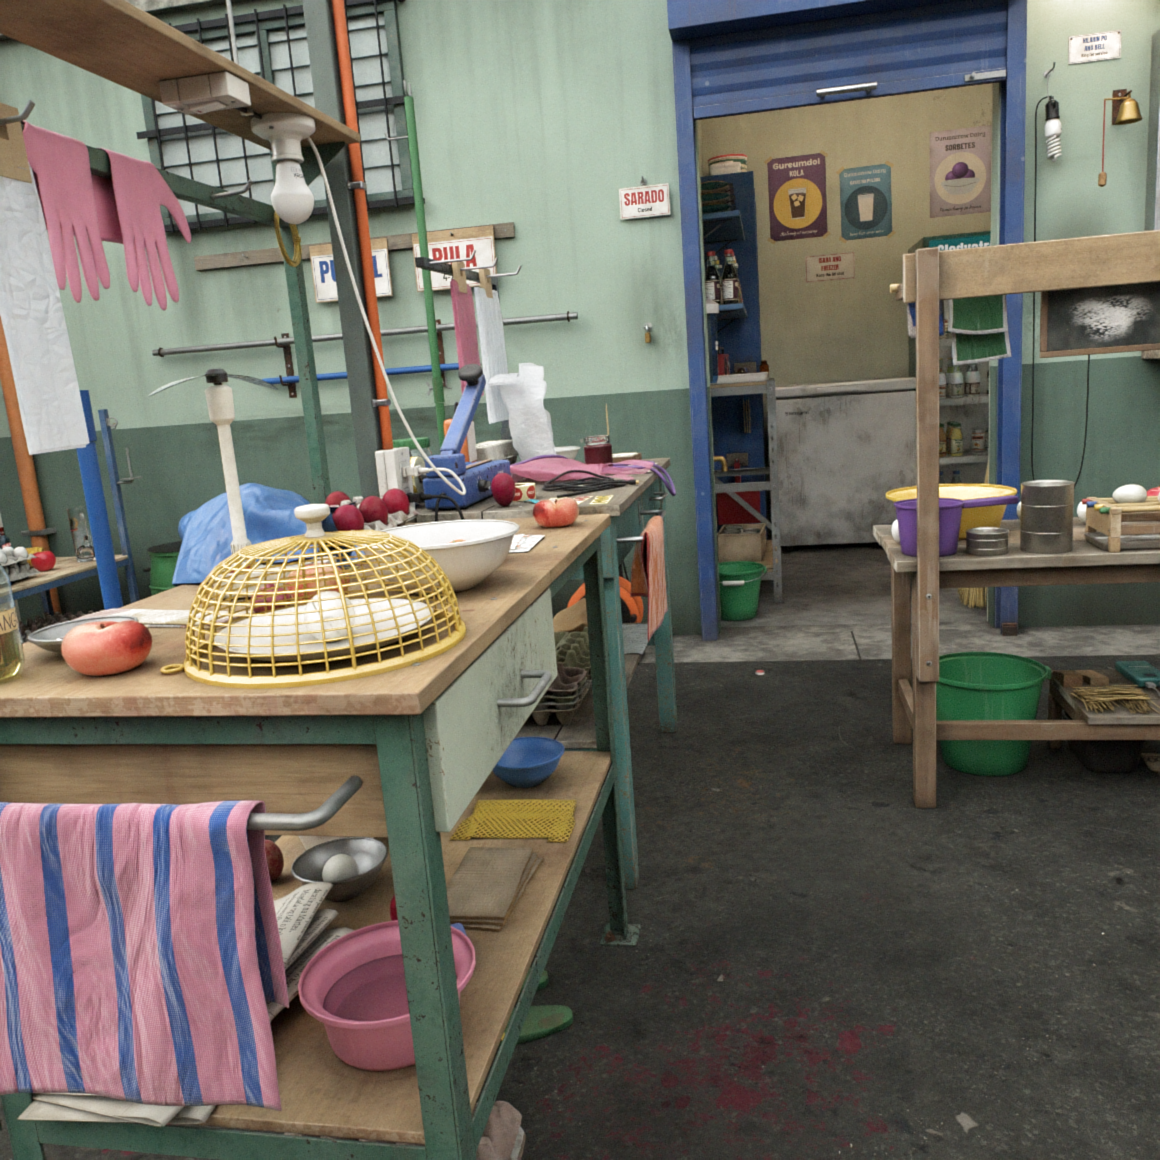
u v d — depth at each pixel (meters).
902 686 2.355
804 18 3.007
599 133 3.302
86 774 0.832
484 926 1.126
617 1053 1.404
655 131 3.268
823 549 5.058
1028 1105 1.250
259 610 0.977
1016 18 2.933
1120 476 3.224
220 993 0.730
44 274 0.973
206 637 0.933
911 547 1.993
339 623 0.839
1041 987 1.478
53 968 0.747
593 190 3.344
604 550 1.704
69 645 0.810
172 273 1.213
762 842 1.994
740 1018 1.459
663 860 1.951
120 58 1.089
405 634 0.785
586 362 3.471
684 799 2.222
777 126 5.115
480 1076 0.888
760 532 4.065
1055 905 1.692
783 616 3.771
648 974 1.583
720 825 2.082
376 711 0.723
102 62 1.097
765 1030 1.429
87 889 0.738
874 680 2.944
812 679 2.997
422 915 0.776
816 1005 1.476
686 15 2.994
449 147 3.403
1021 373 3.136
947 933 1.634
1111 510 1.881
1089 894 1.718
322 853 1.269
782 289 5.279
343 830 0.796
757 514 4.554
